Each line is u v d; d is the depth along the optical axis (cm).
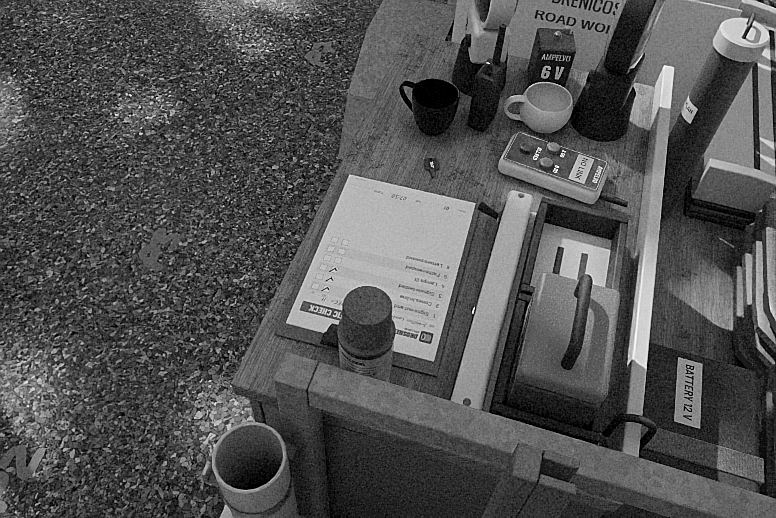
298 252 104.2
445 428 73.4
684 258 162.2
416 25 188.1
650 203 106.6
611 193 114.4
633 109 127.5
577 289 82.4
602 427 89.3
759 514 69.3
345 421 88.8
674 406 110.3
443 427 73.4
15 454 172.7
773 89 182.6
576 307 77.7
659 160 112.4
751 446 106.8
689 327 150.6
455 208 110.1
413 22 188.8
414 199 110.9
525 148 113.7
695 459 104.8
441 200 111.0
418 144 119.4
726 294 156.4
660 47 156.4
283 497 85.1
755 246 148.9
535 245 98.4
